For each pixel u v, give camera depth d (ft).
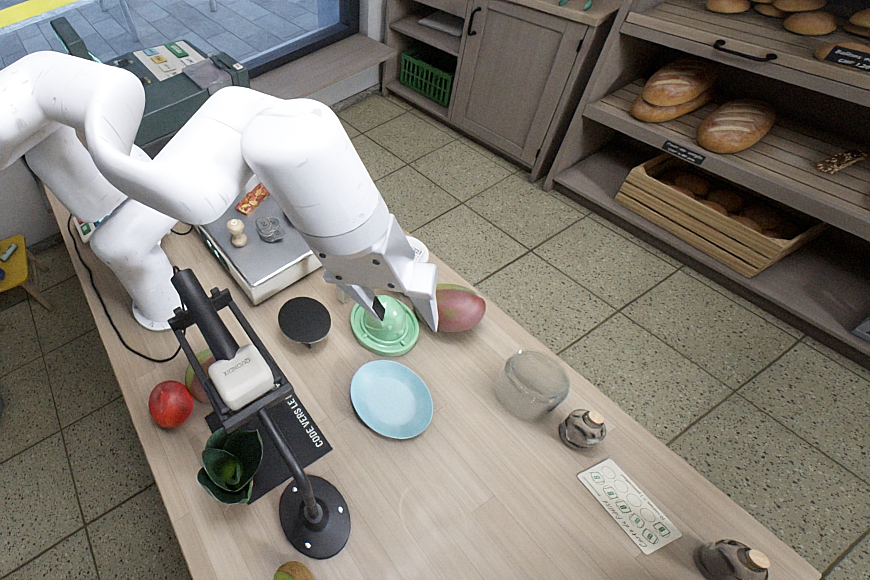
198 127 1.291
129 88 1.623
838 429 4.179
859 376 4.430
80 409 5.532
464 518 2.118
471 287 2.914
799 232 5.061
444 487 2.213
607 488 2.102
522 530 2.054
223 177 1.220
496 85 6.499
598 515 2.046
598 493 2.095
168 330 3.072
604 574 1.913
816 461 4.051
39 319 6.564
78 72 1.634
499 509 2.119
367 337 2.766
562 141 6.350
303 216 1.193
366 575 2.038
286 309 2.821
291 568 1.999
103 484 4.910
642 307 5.236
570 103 5.782
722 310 5.065
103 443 5.207
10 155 1.843
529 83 6.035
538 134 6.257
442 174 7.181
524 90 6.149
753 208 5.166
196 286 2.118
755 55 3.994
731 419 4.367
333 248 1.253
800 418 4.282
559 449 2.240
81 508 4.785
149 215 2.621
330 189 1.119
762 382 4.532
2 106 1.649
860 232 3.953
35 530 4.717
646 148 6.290
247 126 1.204
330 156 1.081
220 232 3.223
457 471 2.249
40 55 1.801
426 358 2.654
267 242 3.088
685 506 2.017
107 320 3.211
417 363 2.643
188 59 4.766
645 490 2.078
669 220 5.419
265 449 2.460
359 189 1.165
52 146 2.307
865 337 4.333
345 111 8.727
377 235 1.243
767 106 4.736
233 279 3.270
